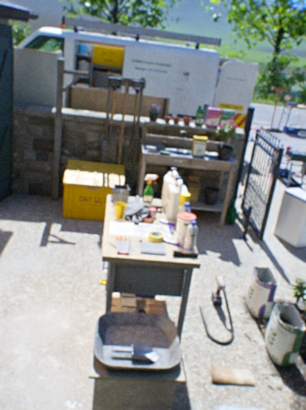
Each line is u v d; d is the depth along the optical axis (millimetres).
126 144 5459
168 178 3358
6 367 2785
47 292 3623
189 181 5428
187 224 2785
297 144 11348
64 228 4807
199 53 8387
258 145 5496
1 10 3695
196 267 2621
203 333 3378
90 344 3092
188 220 2771
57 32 8094
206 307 3719
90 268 4079
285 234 5220
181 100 8573
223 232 5285
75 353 2987
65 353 2974
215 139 5538
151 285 2740
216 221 5590
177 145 5391
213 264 4472
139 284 2731
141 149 5376
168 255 2656
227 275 4293
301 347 3481
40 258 4132
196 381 2886
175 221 3173
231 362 3106
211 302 3802
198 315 3594
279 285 4240
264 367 3098
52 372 2796
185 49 8379
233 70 8613
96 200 5014
